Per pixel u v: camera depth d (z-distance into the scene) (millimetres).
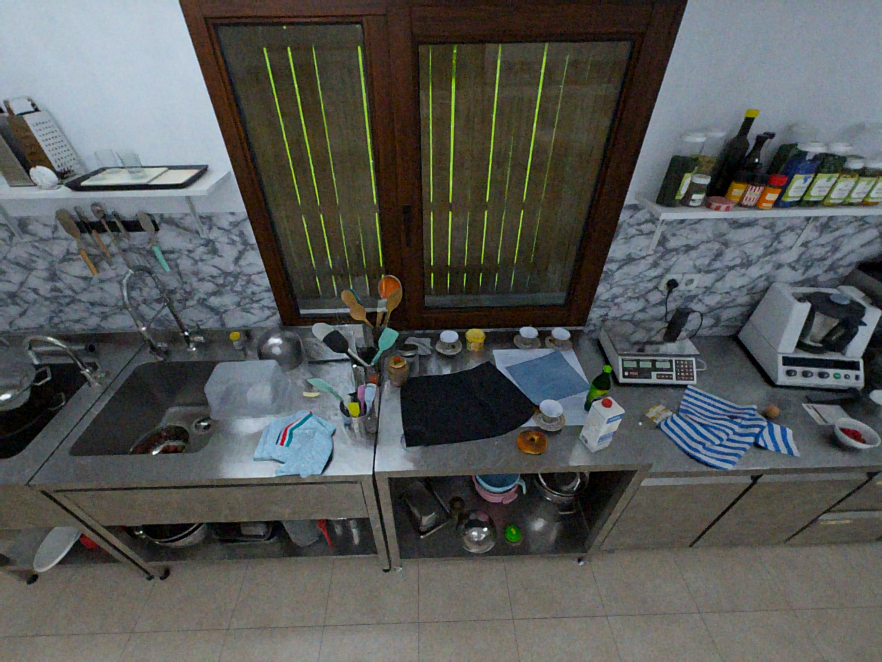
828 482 1443
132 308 1407
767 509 1572
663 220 1507
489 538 1771
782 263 1659
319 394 1535
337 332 1434
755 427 1433
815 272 1693
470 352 1735
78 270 1593
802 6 1114
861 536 1770
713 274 1686
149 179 1225
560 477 1873
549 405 1426
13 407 1418
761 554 1906
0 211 1417
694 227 1542
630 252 1606
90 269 1541
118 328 1790
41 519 1445
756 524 1659
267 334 1610
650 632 1670
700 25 1135
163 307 1583
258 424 1437
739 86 1237
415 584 1821
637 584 1811
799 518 1633
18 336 1772
